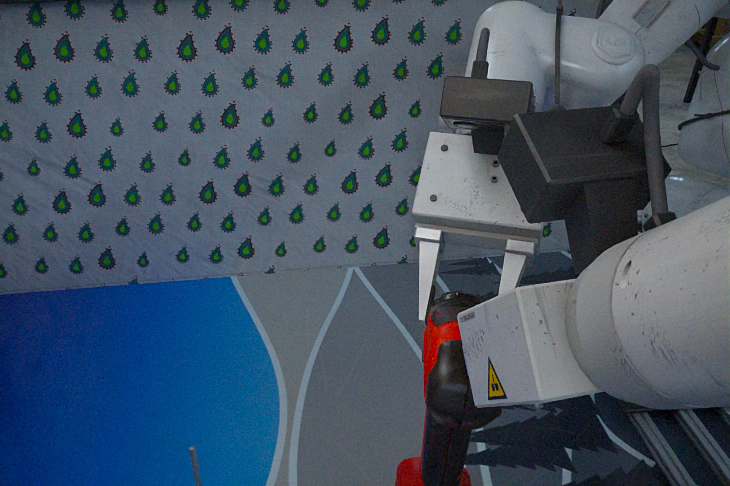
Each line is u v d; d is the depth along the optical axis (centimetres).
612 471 98.3
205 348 127.0
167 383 118.6
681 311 24.7
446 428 54.9
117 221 141.2
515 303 33.3
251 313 136.5
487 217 59.3
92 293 145.1
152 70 128.7
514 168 36.2
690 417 104.8
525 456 101.3
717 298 23.0
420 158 141.2
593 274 31.1
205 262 147.1
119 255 144.6
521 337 33.1
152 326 133.8
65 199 138.2
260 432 107.5
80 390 117.9
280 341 128.0
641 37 76.0
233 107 133.1
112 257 144.7
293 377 118.8
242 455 103.4
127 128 133.1
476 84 54.8
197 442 106.1
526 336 32.7
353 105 135.1
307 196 142.6
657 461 99.1
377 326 131.1
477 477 98.2
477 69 56.7
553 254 152.7
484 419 49.8
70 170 135.7
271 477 99.5
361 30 129.0
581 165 34.0
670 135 478.1
